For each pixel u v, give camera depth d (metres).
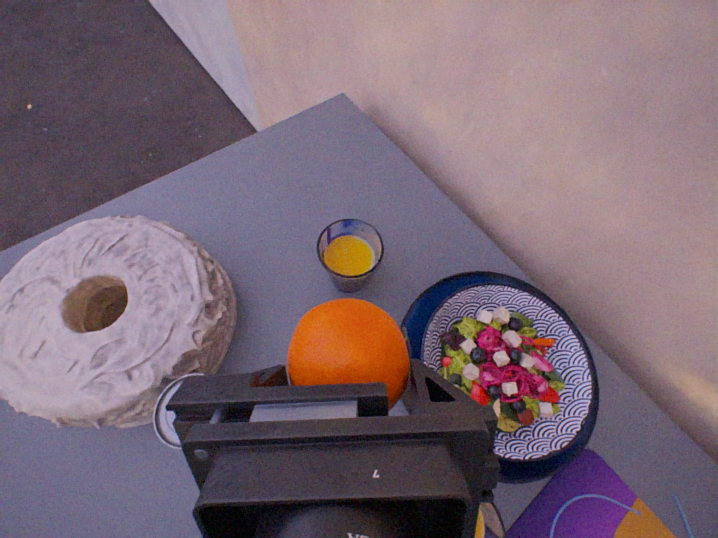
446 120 0.566
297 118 0.662
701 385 0.454
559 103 0.401
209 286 0.419
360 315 0.165
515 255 0.612
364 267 0.458
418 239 0.561
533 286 0.497
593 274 0.496
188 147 1.563
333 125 0.659
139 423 0.426
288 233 0.554
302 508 0.094
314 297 0.510
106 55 1.795
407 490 0.093
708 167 0.321
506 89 0.446
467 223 0.580
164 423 0.346
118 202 0.562
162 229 0.437
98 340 0.374
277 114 1.247
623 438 0.449
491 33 0.421
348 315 0.164
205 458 0.113
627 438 0.450
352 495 0.093
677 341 0.447
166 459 0.413
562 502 0.413
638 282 0.445
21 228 1.348
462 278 0.501
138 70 1.760
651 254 0.411
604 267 0.475
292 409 0.122
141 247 0.424
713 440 0.487
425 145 0.647
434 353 0.459
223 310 0.437
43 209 1.389
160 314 0.389
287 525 0.092
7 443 0.412
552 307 0.458
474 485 0.118
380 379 0.155
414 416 0.112
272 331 0.485
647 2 0.293
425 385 0.160
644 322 0.471
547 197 0.487
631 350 0.517
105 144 1.546
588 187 0.429
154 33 1.890
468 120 0.527
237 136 1.606
